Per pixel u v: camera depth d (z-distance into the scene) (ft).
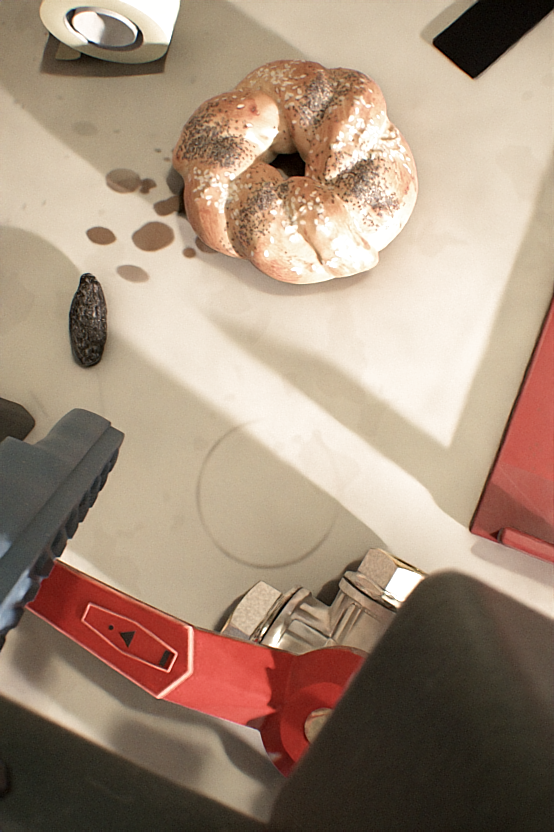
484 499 0.991
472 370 1.028
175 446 1.093
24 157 1.204
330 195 1.005
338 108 1.006
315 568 1.035
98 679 1.072
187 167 1.072
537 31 1.069
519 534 0.909
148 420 1.106
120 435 0.506
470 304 1.039
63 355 1.145
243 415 1.080
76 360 1.139
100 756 0.172
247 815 0.180
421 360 1.043
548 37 1.065
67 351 1.144
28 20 1.242
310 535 1.042
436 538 1.010
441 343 1.040
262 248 1.015
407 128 1.088
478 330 1.033
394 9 1.116
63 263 1.165
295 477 1.055
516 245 1.037
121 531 1.093
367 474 1.037
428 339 1.044
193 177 1.042
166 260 1.132
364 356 1.058
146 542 1.084
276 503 1.056
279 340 1.084
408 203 1.025
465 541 1.002
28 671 1.094
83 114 1.194
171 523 1.080
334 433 1.053
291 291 1.089
